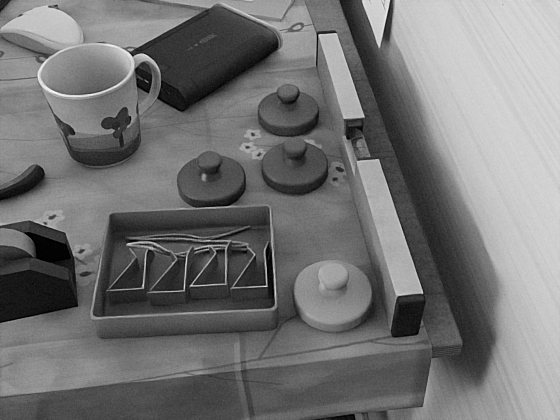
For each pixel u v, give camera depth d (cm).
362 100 79.9
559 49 43.8
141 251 63.4
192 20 86.2
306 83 82.1
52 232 59.6
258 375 55.6
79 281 61.4
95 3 95.7
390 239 58.1
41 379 54.4
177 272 61.1
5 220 66.7
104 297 59.4
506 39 51.5
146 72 78.4
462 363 68.8
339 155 73.0
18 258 56.2
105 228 61.7
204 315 55.3
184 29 84.8
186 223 64.6
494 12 53.2
